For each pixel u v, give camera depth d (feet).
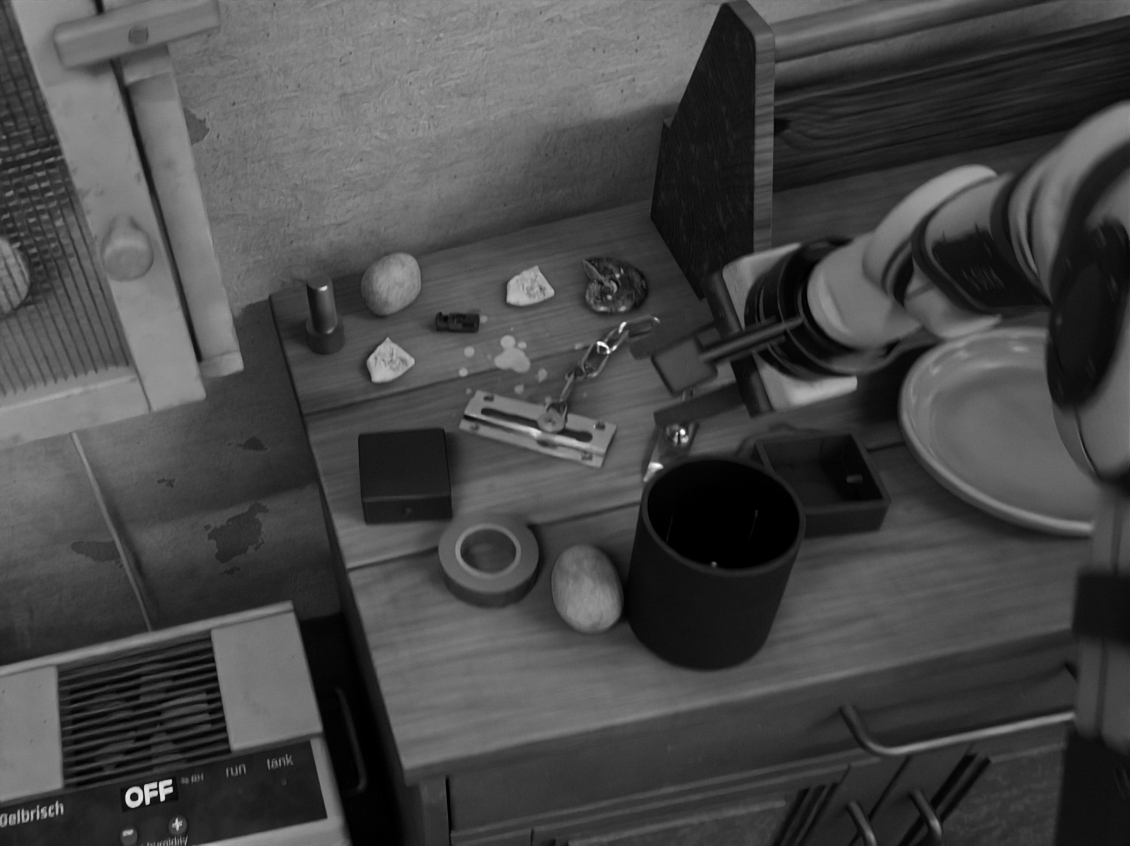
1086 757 0.741
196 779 3.207
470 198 3.026
